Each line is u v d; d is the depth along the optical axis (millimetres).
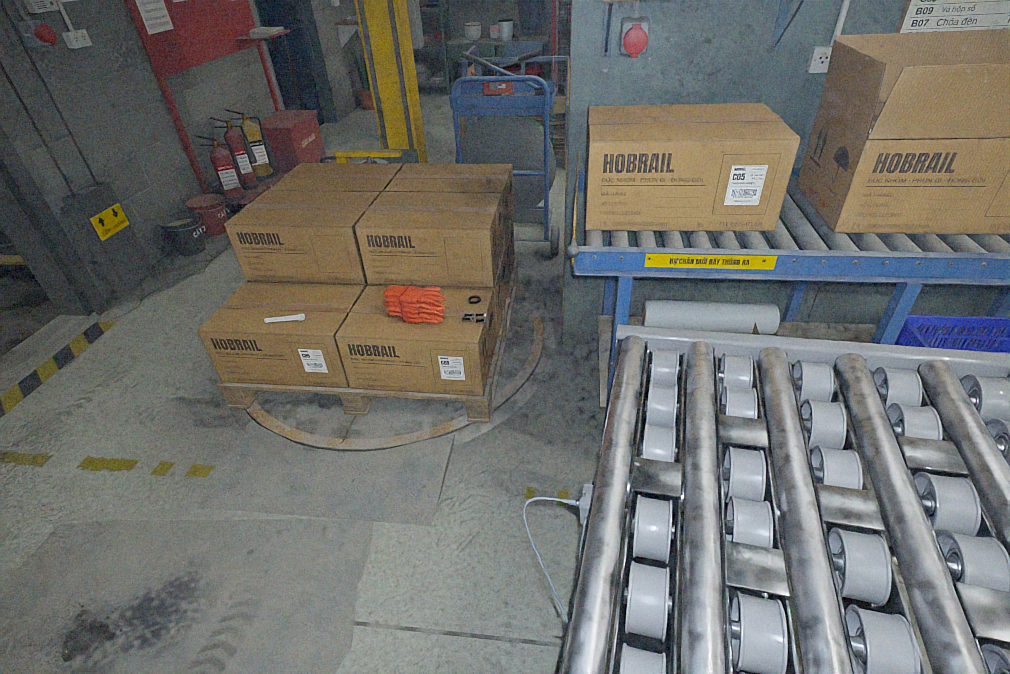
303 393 2297
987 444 984
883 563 836
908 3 1627
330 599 1610
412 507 1844
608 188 1504
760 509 926
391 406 2211
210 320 2074
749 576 850
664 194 1498
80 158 2859
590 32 1774
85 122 2882
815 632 761
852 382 1152
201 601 1624
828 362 1210
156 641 1538
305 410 2213
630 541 1012
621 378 1226
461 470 1974
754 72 1786
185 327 2794
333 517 1834
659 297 2336
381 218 2139
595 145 1438
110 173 3040
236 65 4089
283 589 1641
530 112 2806
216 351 2076
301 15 5234
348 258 2175
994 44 1516
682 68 1804
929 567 815
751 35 1727
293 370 2089
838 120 1510
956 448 1009
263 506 1880
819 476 1021
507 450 2041
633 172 1471
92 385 2452
